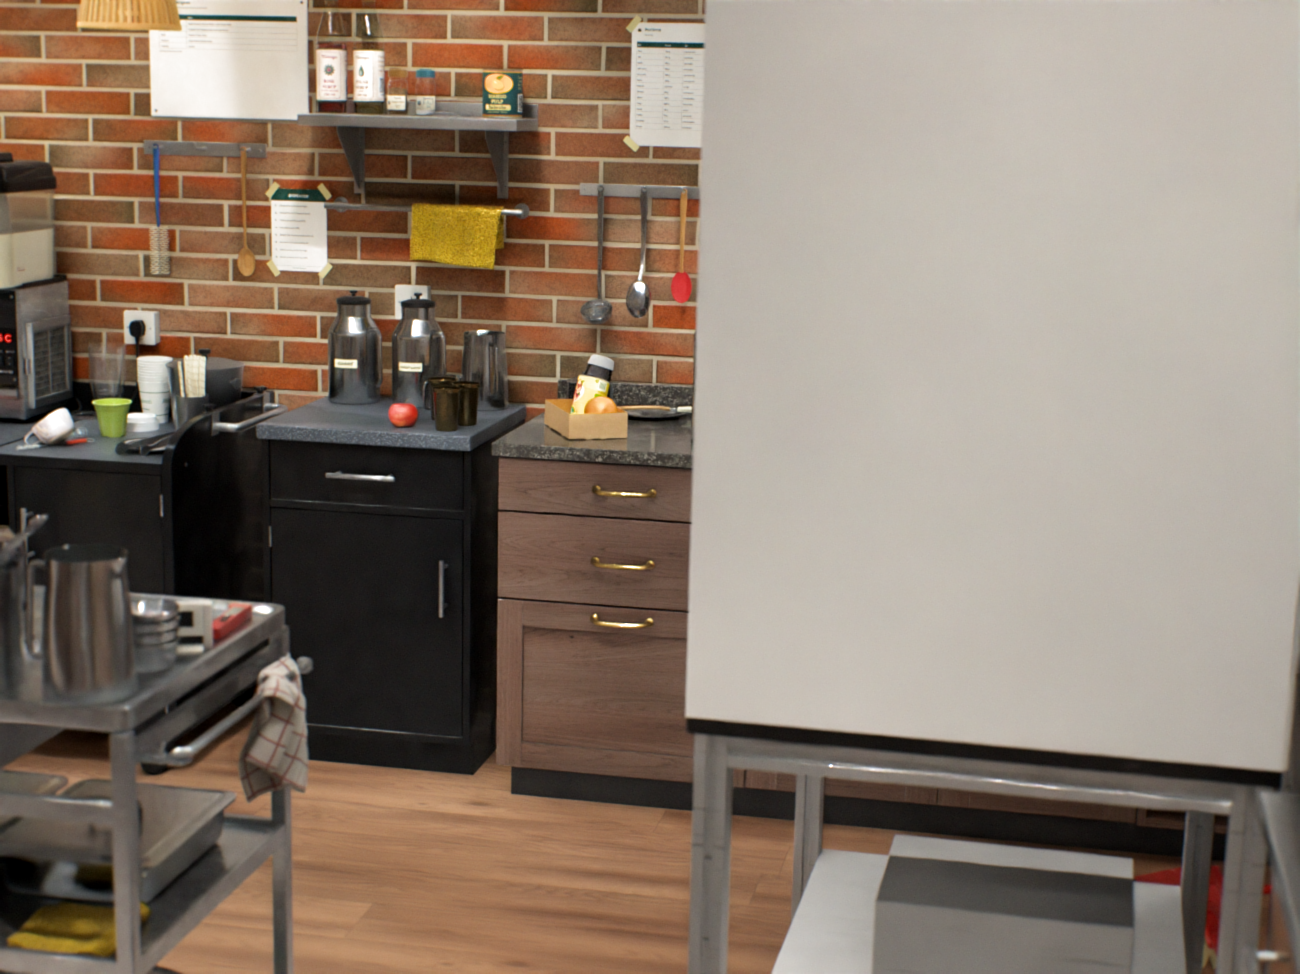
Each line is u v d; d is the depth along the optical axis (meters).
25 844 2.896
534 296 5.150
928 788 4.530
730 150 2.596
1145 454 2.551
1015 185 2.524
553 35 5.010
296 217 5.232
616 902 4.188
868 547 2.653
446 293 5.195
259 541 5.251
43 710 2.613
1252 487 2.529
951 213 2.548
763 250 2.610
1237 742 2.594
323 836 4.513
